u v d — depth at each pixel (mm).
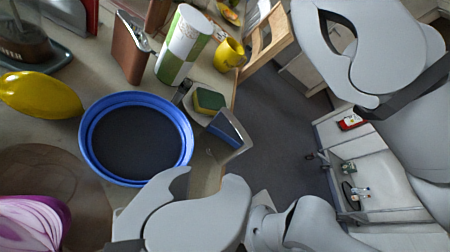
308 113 3183
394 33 117
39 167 207
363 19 124
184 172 150
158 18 423
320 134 2779
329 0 134
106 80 311
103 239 211
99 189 231
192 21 291
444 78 130
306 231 243
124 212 86
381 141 2031
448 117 123
